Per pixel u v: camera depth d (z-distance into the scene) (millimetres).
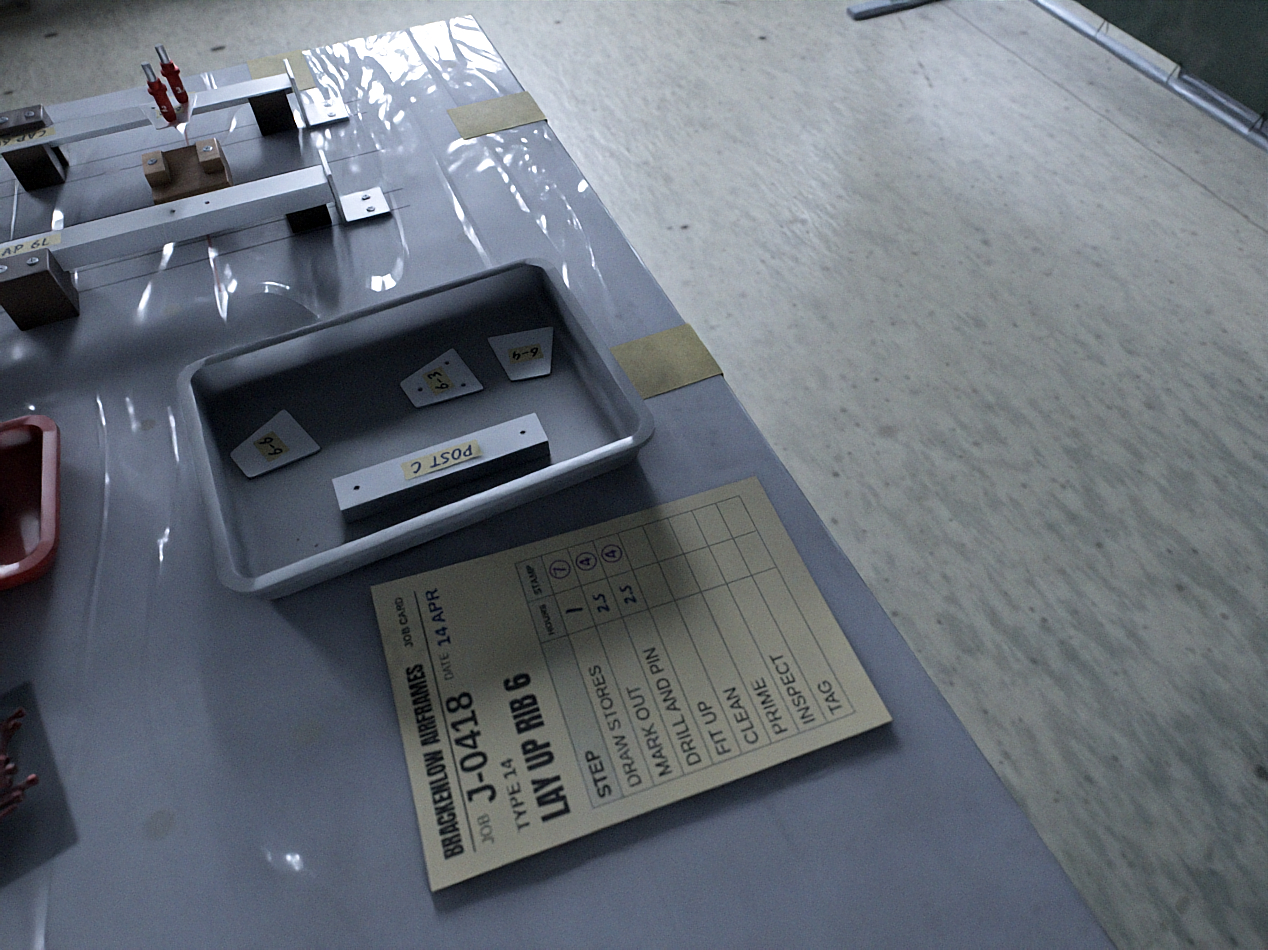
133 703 406
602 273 586
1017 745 1145
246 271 593
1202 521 1352
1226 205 1830
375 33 2347
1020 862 358
